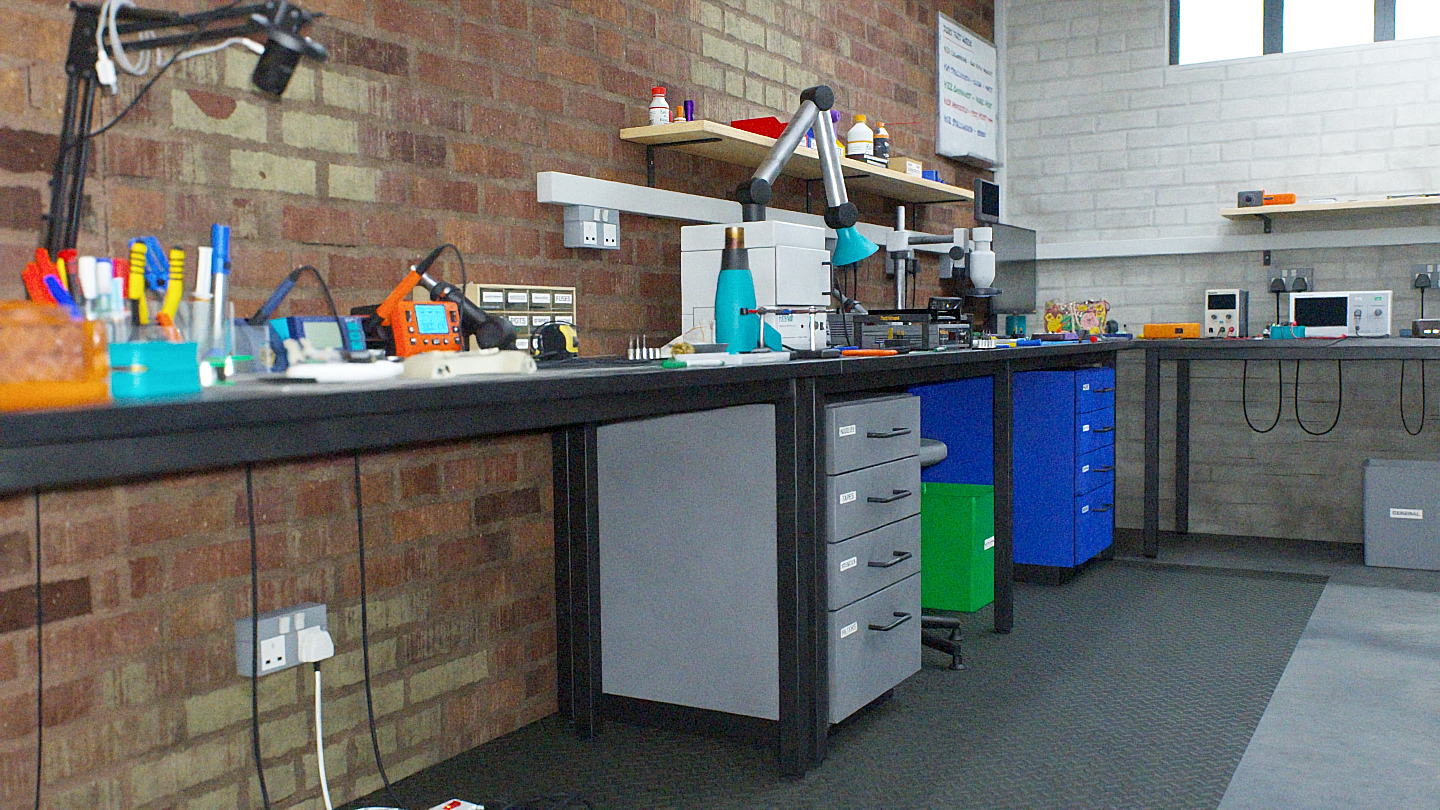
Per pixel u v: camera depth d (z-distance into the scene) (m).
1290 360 4.634
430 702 2.333
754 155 3.115
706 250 2.832
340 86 2.113
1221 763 2.292
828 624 2.330
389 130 2.213
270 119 1.992
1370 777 2.212
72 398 1.029
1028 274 4.911
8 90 1.630
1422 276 4.342
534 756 2.383
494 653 2.486
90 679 1.746
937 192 4.026
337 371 1.311
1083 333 3.743
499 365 1.554
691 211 3.015
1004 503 3.254
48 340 1.011
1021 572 3.945
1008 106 5.096
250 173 1.961
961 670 2.938
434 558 2.334
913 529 2.646
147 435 1.110
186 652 1.878
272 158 1.996
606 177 2.780
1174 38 4.847
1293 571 4.054
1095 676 2.872
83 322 1.035
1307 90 4.548
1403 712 2.577
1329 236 4.507
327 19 2.088
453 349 1.985
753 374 1.929
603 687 2.591
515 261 2.518
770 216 3.363
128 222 1.782
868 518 2.440
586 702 2.452
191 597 1.884
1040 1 5.005
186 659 1.879
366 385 1.296
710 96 3.159
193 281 1.875
